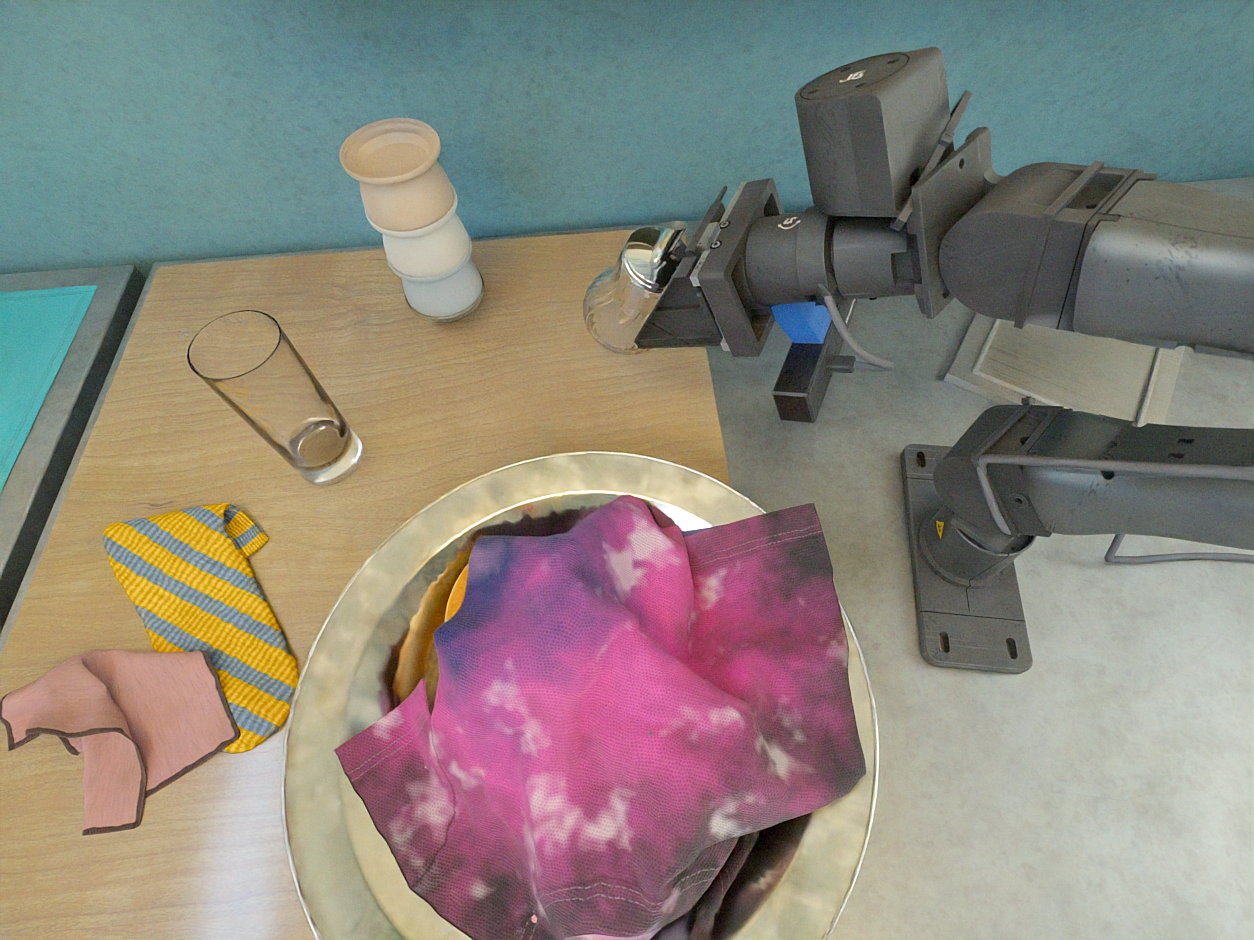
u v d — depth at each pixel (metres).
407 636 0.446
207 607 0.511
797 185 0.736
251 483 0.573
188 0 0.531
